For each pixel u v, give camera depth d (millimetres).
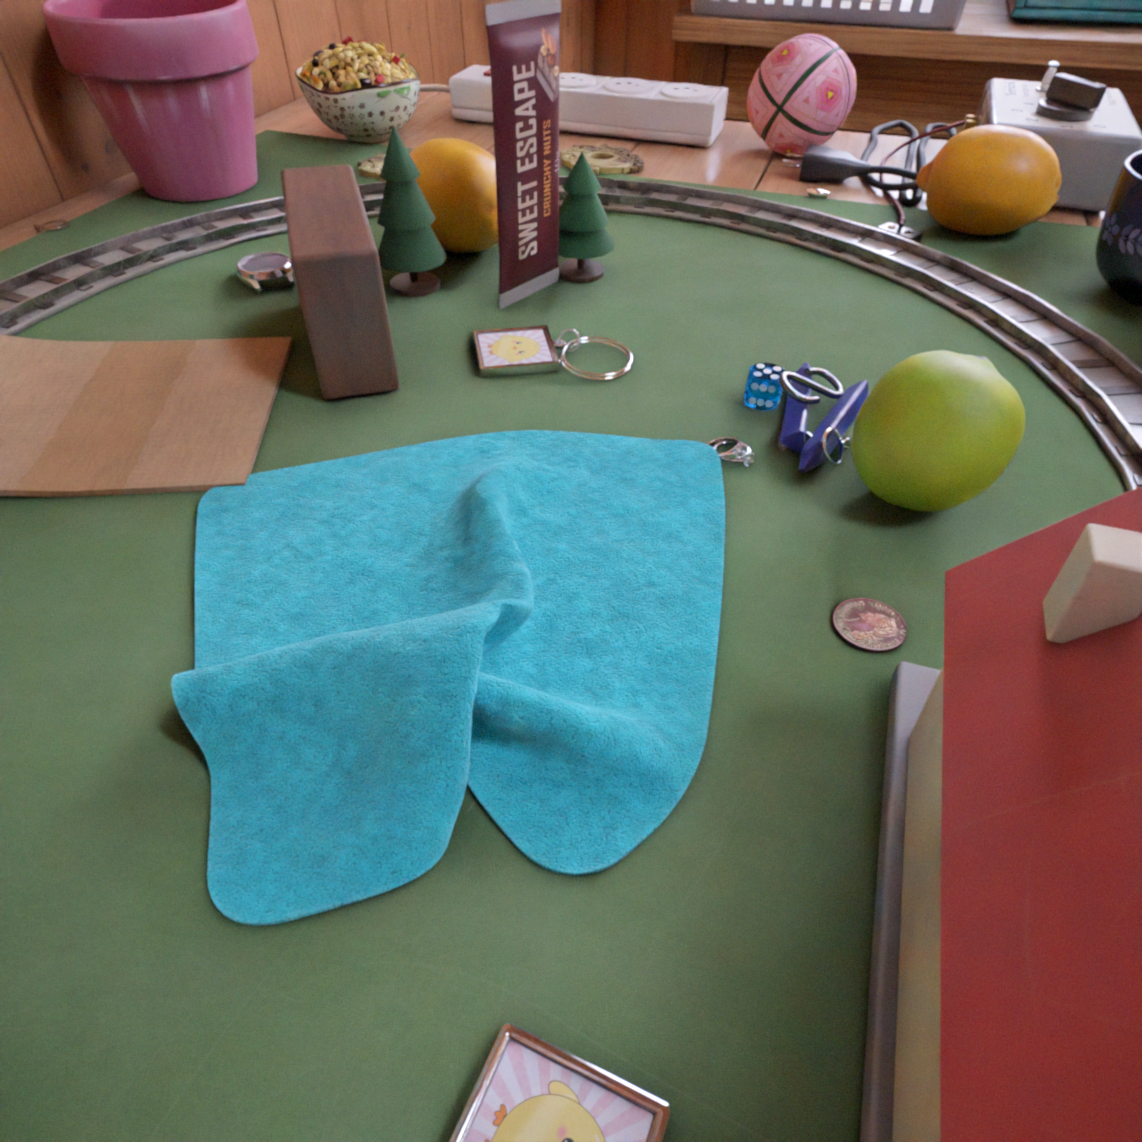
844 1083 216
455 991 231
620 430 438
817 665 319
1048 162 585
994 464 349
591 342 502
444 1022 225
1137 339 513
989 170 586
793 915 247
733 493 398
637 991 231
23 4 621
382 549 363
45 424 430
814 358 496
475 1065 218
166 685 310
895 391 357
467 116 848
